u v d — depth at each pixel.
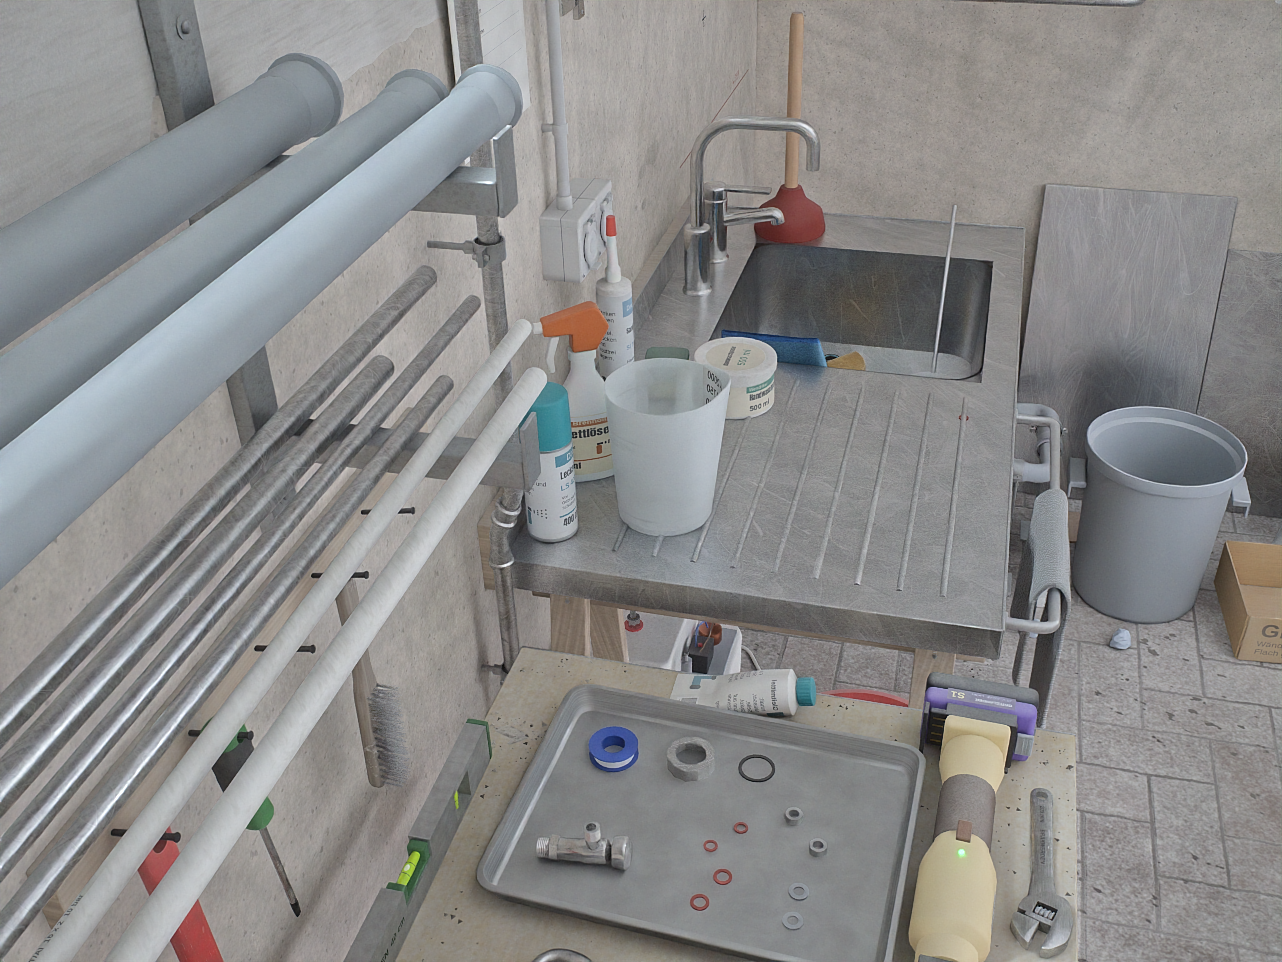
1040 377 3.083
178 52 0.855
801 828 1.299
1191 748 2.460
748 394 1.826
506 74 0.916
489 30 1.381
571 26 1.673
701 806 1.327
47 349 0.578
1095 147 2.860
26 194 0.760
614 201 1.968
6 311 0.642
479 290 1.476
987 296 2.197
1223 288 2.923
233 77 0.952
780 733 1.393
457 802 1.327
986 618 1.461
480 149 1.239
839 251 2.348
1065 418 3.103
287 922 1.200
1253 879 2.197
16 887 0.823
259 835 1.128
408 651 1.404
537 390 1.034
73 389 0.582
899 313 2.375
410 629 1.402
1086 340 3.022
